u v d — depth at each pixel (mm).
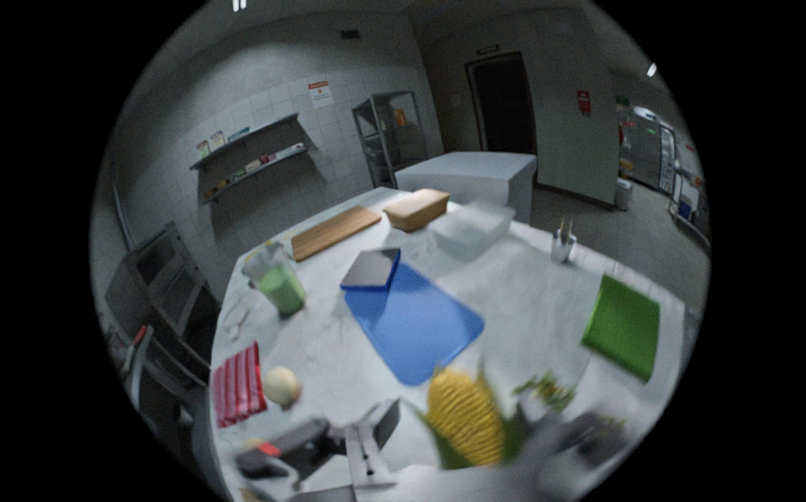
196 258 1239
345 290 368
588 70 789
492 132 4867
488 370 183
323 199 1894
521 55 1422
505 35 1332
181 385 562
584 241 1343
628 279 176
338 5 836
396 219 507
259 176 1444
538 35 960
